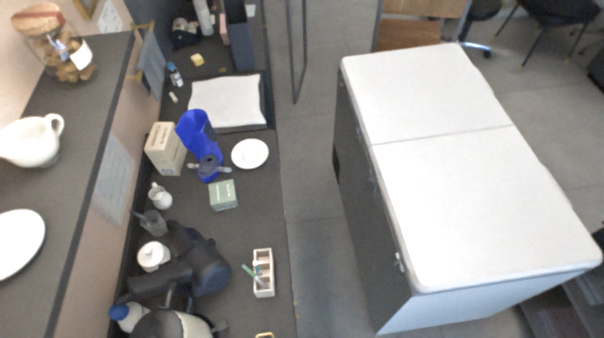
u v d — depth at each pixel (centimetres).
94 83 71.7
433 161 122.5
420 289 99.2
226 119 136.3
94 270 85.8
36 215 51.9
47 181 57.6
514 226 106.7
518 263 100.1
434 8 182.6
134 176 114.1
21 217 52.2
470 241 104.7
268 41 315.2
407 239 106.3
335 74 283.6
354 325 173.2
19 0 71.0
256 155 124.6
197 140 116.3
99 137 62.8
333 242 199.3
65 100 69.2
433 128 131.3
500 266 99.9
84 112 66.8
